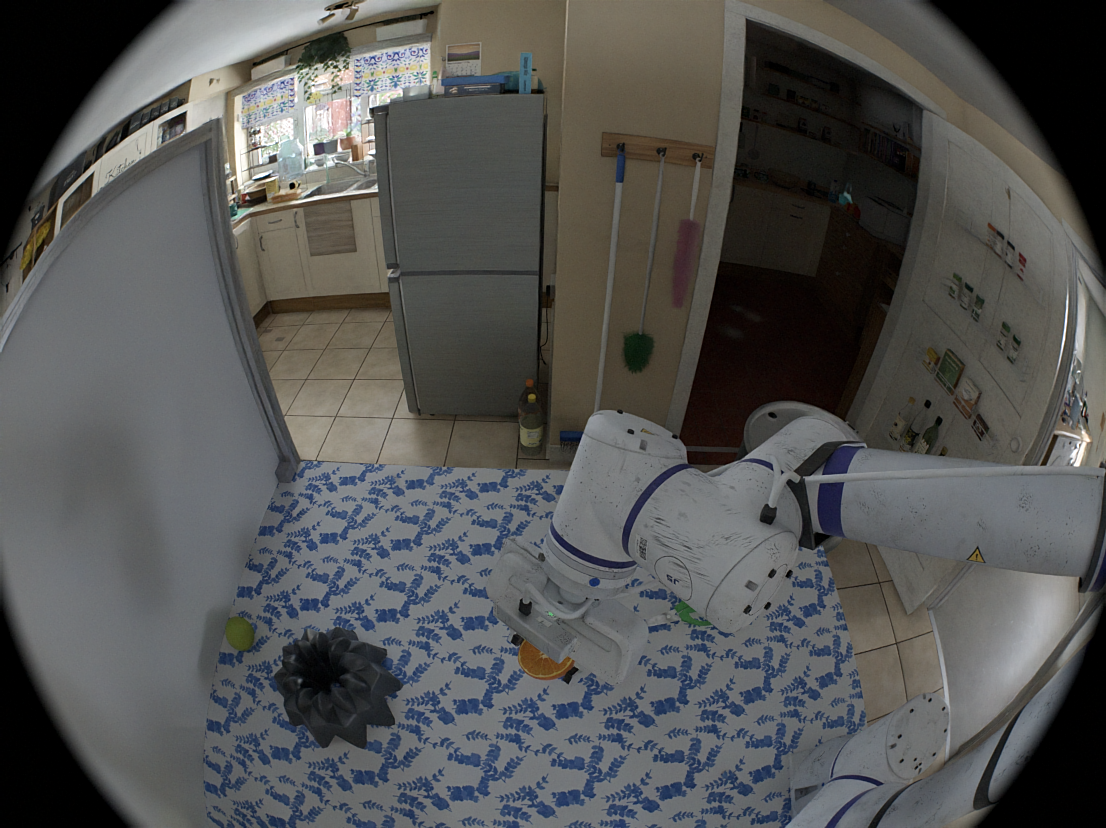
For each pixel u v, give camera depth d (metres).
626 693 0.789
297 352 3.002
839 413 2.605
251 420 0.975
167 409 0.658
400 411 2.584
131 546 0.531
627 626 0.496
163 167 0.482
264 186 3.004
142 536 0.568
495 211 1.812
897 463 0.343
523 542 0.564
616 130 1.368
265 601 0.869
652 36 1.114
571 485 0.477
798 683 0.778
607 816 0.611
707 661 0.831
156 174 0.469
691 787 0.644
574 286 1.770
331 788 0.601
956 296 1.299
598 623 0.491
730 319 3.461
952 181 1.112
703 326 1.845
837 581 1.855
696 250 1.651
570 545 0.473
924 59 0.661
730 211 3.603
